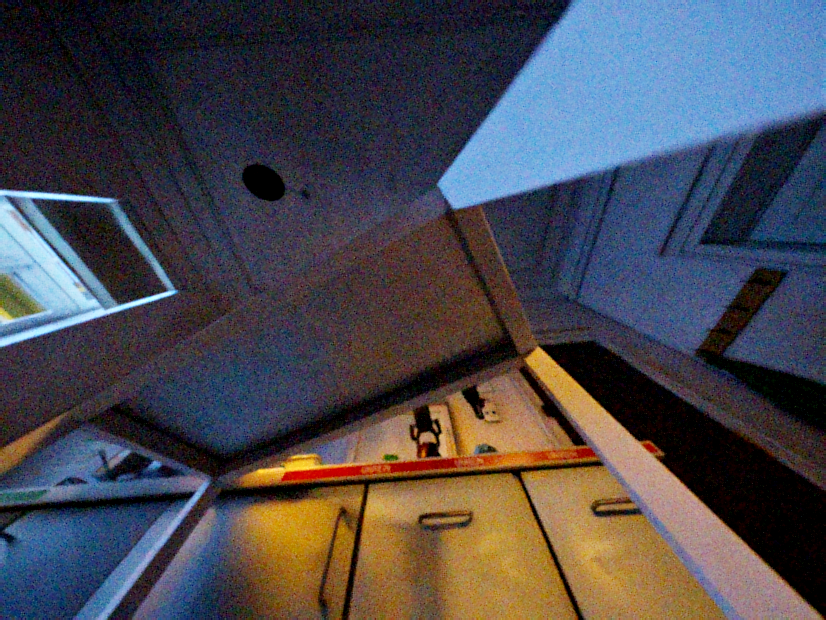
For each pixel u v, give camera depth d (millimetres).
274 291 289
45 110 1558
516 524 452
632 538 422
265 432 495
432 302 349
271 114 2028
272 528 472
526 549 417
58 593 404
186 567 425
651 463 186
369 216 2490
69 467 1160
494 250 274
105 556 448
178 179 2245
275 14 1736
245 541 455
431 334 379
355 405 463
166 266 2252
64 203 1629
